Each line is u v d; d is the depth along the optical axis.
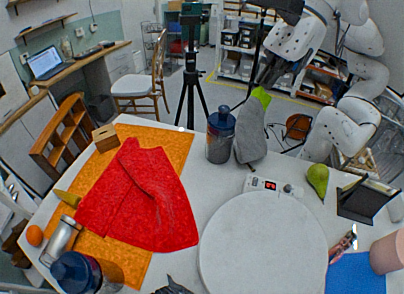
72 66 1.086
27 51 0.860
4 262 0.302
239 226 0.277
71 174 0.400
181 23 0.519
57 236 0.233
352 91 0.399
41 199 0.939
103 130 0.450
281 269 0.217
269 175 0.415
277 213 0.291
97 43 1.530
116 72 1.555
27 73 0.946
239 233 0.268
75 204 0.312
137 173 0.379
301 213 0.287
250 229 0.272
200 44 3.800
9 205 0.263
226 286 0.205
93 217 0.311
